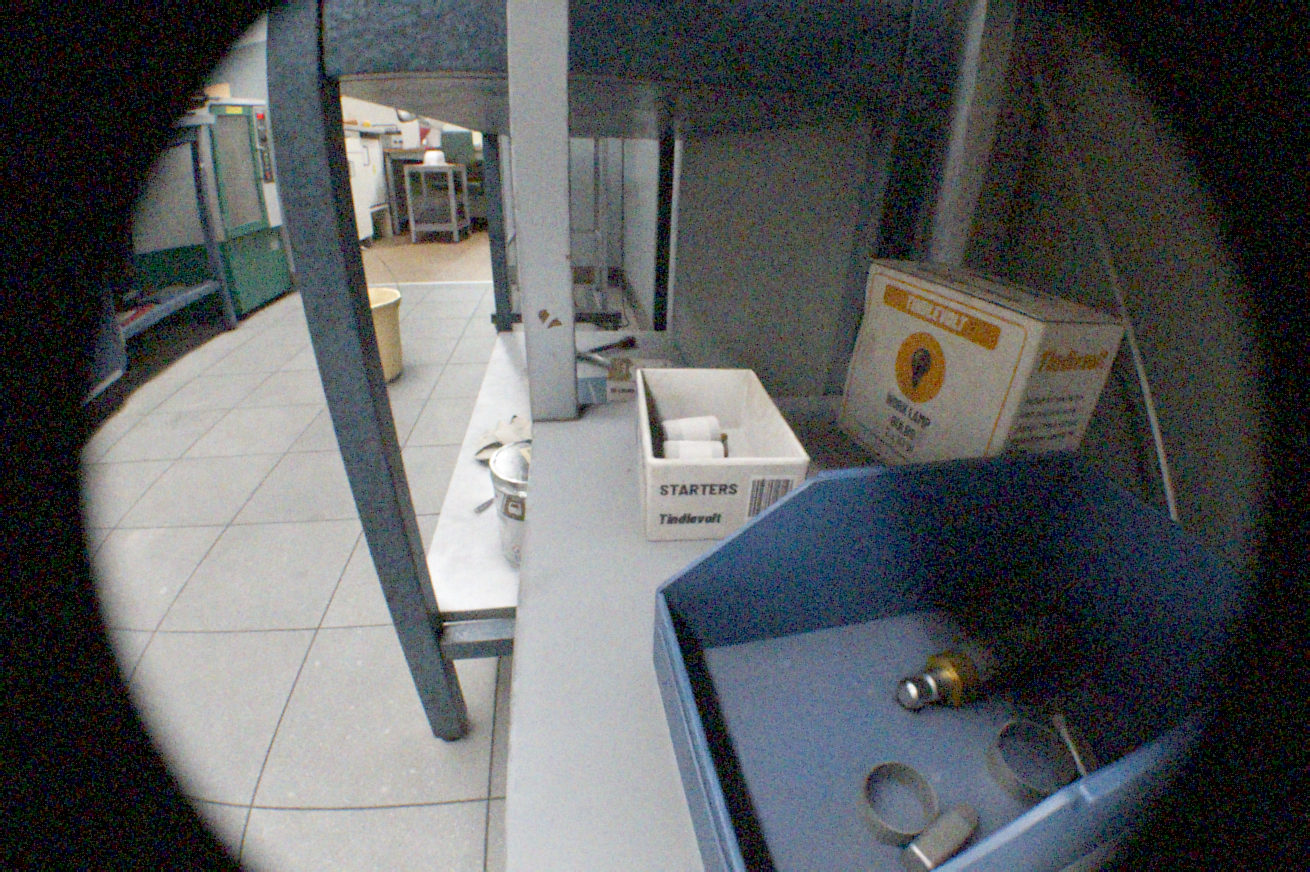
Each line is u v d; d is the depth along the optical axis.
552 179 0.283
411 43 0.307
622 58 0.338
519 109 0.262
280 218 2.437
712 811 0.116
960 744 0.160
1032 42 0.287
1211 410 0.234
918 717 0.169
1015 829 0.079
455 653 0.575
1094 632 0.181
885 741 0.161
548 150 0.275
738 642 0.193
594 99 0.482
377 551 0.484
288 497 1.077
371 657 0.748
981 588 0.216
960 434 0.262
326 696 0.682
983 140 0.324
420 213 4.073
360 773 0.595
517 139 0.269
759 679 0.181
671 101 0.473
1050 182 0.323
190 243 1.962
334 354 0.390
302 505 1.056
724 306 1.078
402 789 0.585
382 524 0.471
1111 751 0.154
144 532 0.926
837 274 0.622
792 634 0.199
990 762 0.151
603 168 2.069
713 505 0.241
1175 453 0.256
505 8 0.309
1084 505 0.185
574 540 0.247
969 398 0.254
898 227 0.430
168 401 1.451
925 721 0.168
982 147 0.325
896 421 0.308
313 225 0.343
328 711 0.662
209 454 1.203
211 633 0.744
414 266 3.305
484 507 0.763
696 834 0.130
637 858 0.132
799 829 0.137
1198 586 0.142
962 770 0.152
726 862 0.106
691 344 1.383
